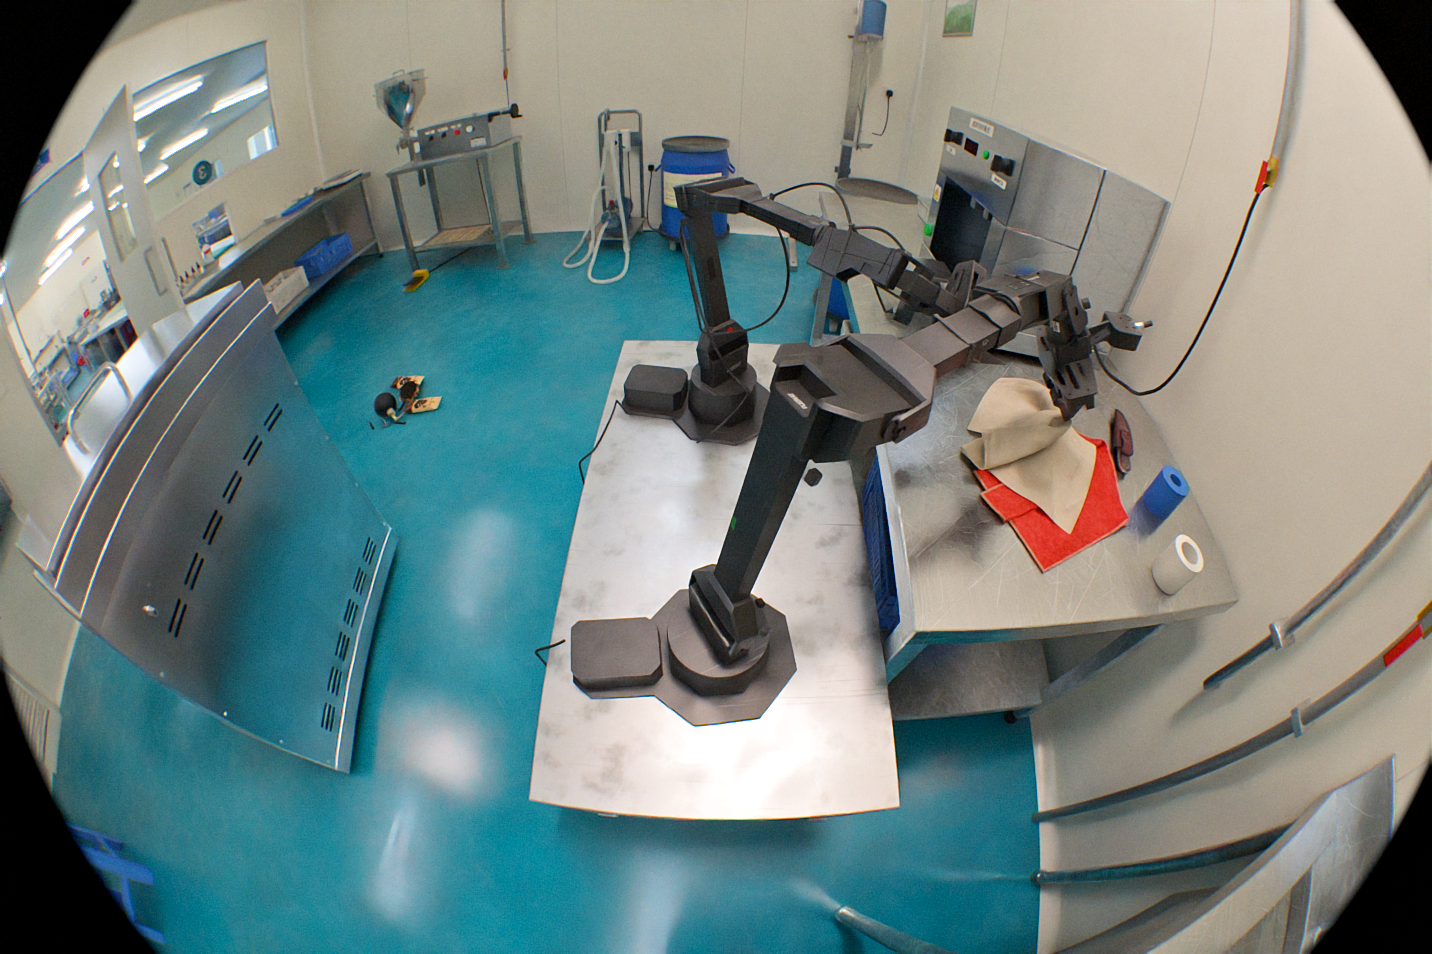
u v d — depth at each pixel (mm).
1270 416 443
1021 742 993
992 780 931
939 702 930
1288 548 383
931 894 738
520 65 2135
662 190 2504
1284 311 382
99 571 207
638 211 2969
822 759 541
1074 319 442
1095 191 557
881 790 508
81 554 172
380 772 839
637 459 876
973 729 1034
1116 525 552
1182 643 607
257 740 765
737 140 2573
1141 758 613
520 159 2470
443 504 1446
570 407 1786
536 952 603
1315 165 204
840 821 892
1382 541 163
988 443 610
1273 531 424
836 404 320
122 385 347
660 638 643
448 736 953
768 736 562
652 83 2295
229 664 496
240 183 1642
